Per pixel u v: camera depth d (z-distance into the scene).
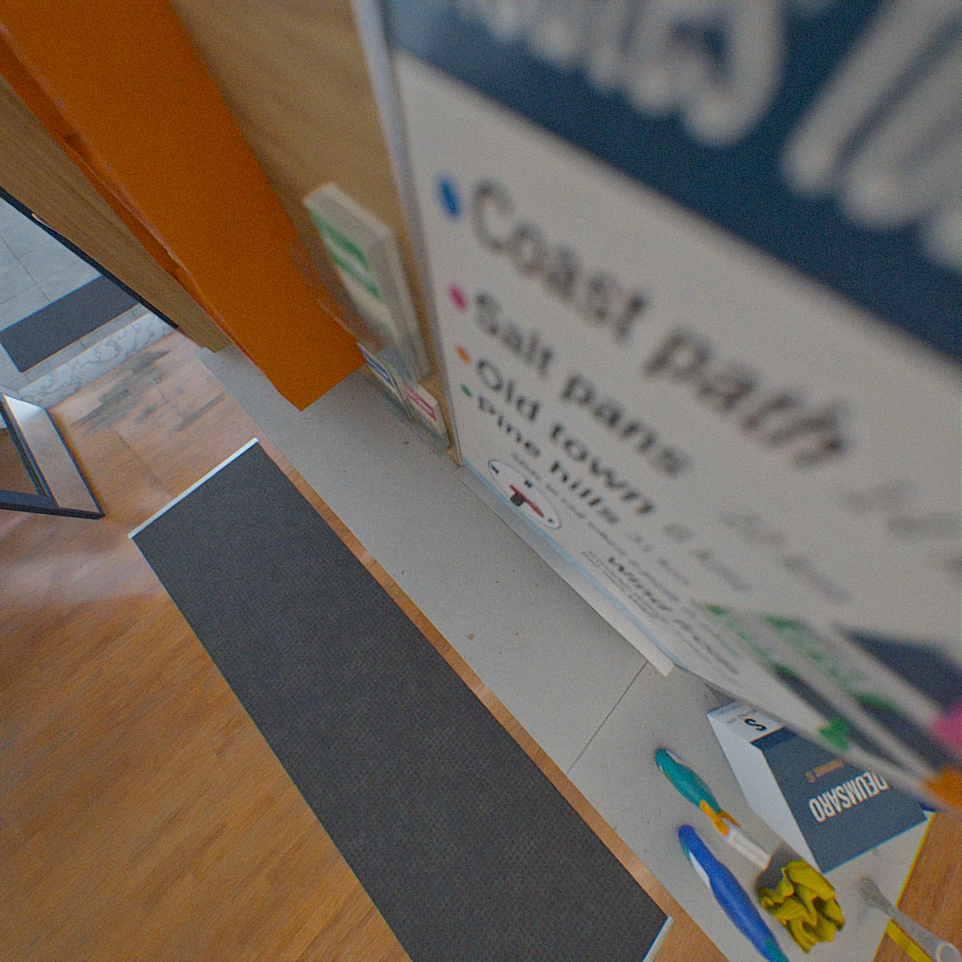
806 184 0.089
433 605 0.791
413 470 0.902
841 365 0.111
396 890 1.268
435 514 0.863
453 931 1.232
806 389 0.125
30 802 1.355
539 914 1.248
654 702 0.727
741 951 0.602
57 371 2.028
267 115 0.298
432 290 0.283
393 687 1.487
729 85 0.086
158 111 0.317
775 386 0.132
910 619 0.165
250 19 0.222
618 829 0.657
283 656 1.527
